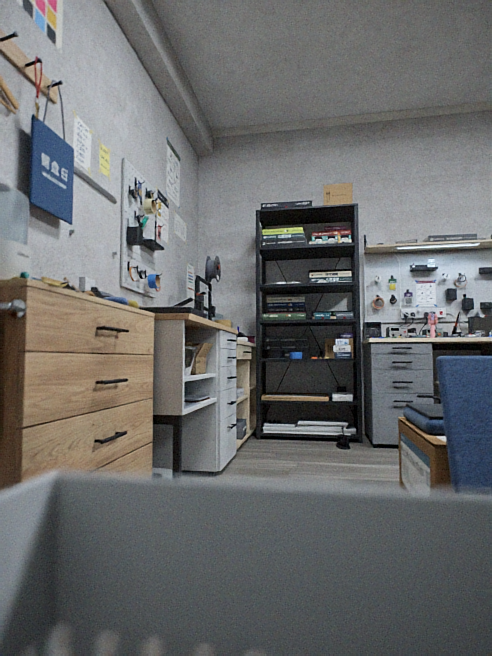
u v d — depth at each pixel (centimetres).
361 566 18.7
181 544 20.3
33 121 157.4
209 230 389.6
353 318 321.2
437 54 293.9
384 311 354.7
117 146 235.5
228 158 390.4
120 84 240.0
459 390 144.2
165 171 309.5
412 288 351.7
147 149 277.1
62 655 89.5
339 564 18.9
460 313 345.7
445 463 142.7
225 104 351.5
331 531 19.1
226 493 20.0
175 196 330.3
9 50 151.1
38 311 100.7
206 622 19.8
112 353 138.4
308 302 368.9
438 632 18.0
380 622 18.5
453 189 352.6
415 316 346.8
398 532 18.5
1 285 98.1
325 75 315.6
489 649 17.6
